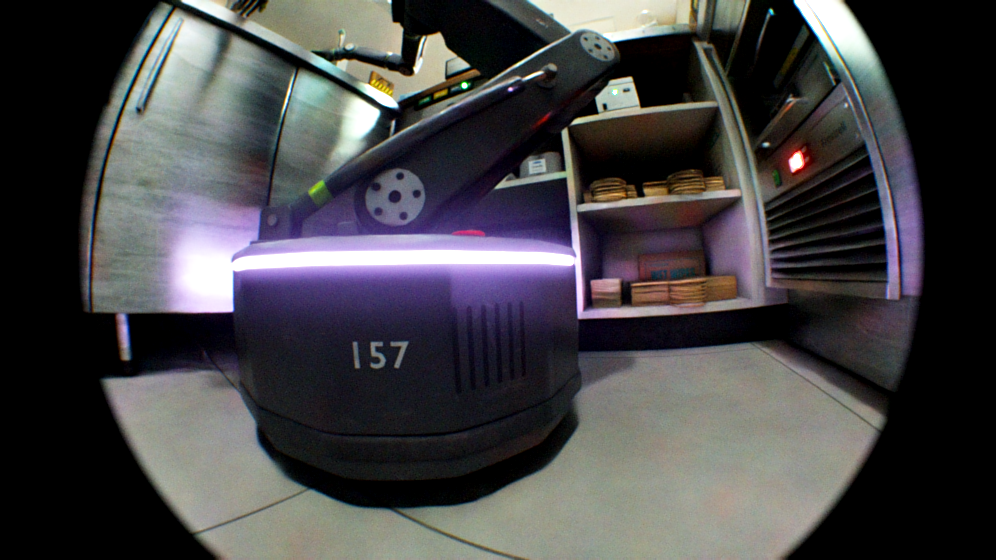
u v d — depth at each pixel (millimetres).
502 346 238
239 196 512
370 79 1799
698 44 621
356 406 187
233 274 250
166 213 344
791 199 419
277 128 598
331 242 197
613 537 144
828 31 148
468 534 163
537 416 247
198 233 416
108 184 211
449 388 207
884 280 146
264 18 1623
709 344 619
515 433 231
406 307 206
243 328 211
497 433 220
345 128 818
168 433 169
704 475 188
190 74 345
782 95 377
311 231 708
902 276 115
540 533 162
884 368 146
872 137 141
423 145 333
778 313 538
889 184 128
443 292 214
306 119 682
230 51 427
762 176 487
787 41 348
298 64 638
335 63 2343
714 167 765
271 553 93
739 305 564
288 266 197
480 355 225
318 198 271
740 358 481
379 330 199
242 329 215
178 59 304
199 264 415
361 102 875
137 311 268
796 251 380
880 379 149
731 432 244
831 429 153
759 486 140
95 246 189
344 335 192
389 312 203
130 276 262
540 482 235
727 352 541
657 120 730
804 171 316
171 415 209
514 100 369
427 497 210
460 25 519
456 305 218
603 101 778
